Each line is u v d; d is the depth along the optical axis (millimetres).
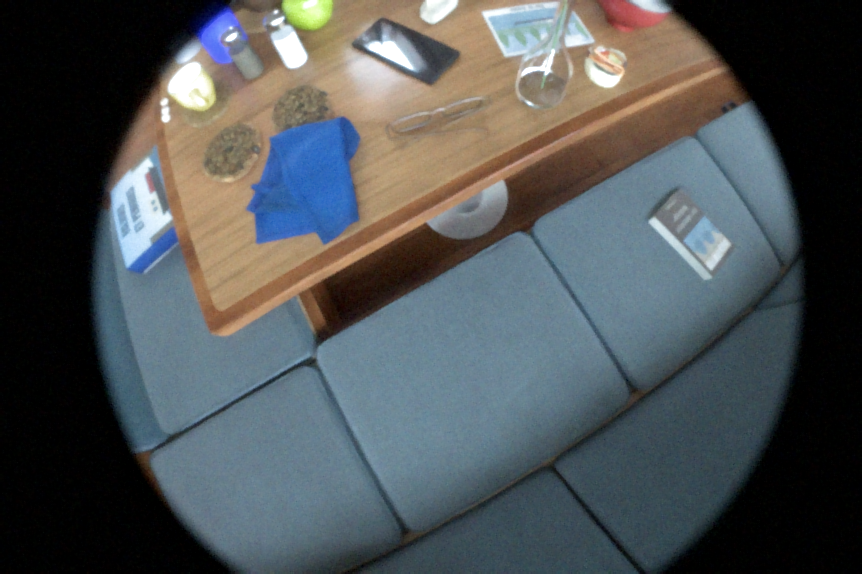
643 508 345
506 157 383
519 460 571
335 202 365
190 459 576
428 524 553
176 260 654
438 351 605
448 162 382
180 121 412
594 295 628
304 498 556
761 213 657
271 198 361
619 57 388
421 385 594
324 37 432
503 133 389
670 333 605
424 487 562
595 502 416
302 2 374
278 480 563
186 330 625
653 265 628
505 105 398
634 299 620
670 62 413
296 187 361
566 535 382
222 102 407
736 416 372
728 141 692
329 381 610
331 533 544
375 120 397
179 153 400
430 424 581
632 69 409
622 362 604
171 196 387
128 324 641
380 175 381
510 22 428
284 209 366
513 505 520
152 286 647
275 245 367
